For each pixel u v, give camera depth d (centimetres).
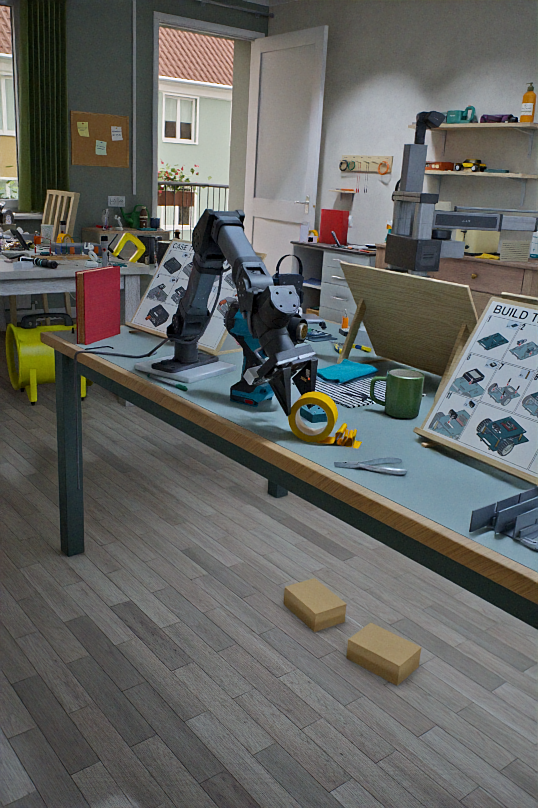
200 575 236.3
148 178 626.0
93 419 374.7
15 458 320.3
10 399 398.5
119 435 354.6
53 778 155.3
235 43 686.3
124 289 379.2
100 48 572.0
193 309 179.7
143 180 623.7
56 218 530.4
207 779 157.4
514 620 221.5
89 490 293.1
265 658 197.6
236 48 686.2
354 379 187.8
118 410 390.6
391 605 225.6
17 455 323.7
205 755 163.7
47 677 185.6
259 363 164.9
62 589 224.2
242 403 166.2
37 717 172.1
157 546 252.8
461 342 174.0
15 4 536.1
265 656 198.4
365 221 599.2
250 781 157.4
